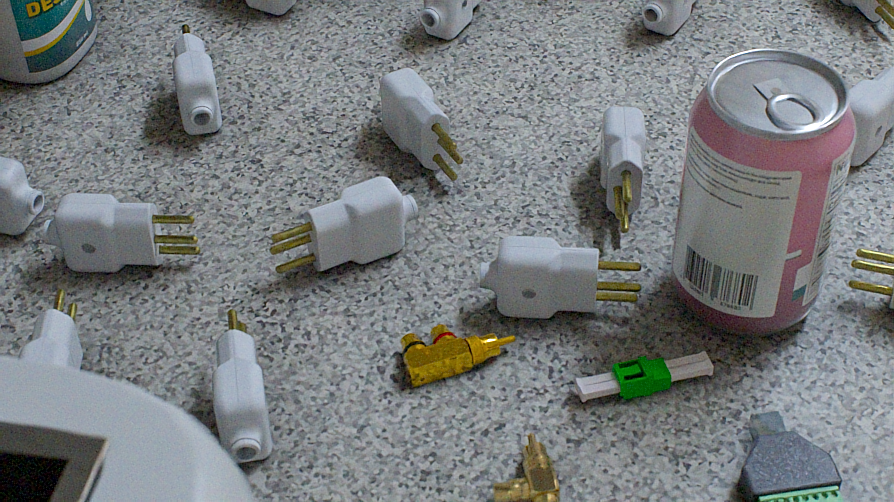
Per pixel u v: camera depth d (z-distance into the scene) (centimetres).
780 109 55.0
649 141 71.5
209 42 78.5
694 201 57.7
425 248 66.1
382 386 60.0
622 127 66.6
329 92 74.9
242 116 73.6
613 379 58.9
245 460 55.5
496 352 60.4
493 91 74.7
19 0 71.9
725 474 56.3
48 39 74.1
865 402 58.8
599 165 70.2
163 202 68.8
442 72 76.0
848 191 68.4
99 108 74.3
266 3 79.6
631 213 67.6
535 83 75.2
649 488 55.9
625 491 55.8
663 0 76.2
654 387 59.0
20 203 65.8
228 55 77.5
